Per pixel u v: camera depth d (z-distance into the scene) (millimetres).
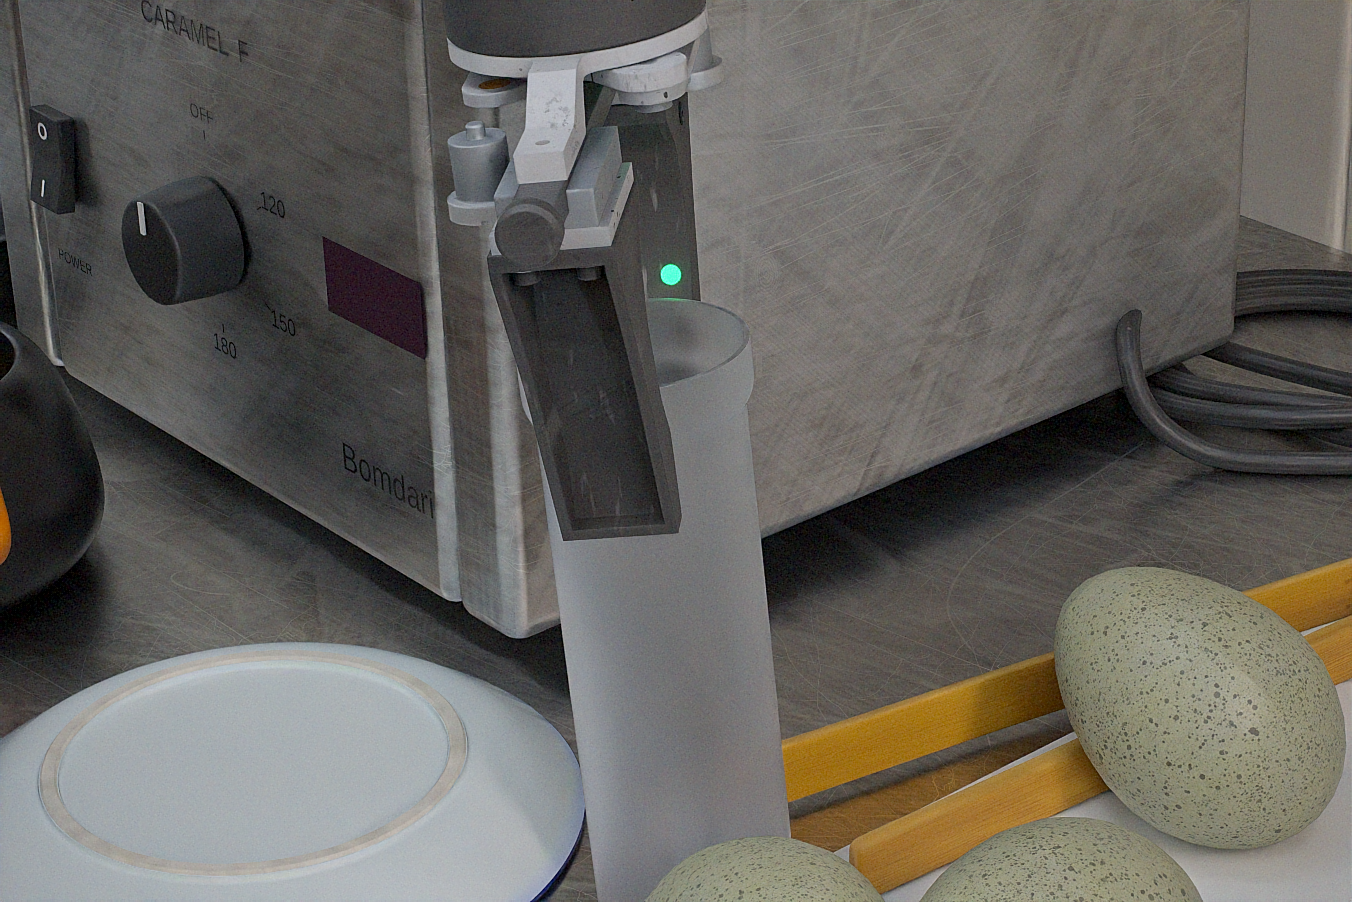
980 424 948
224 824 777
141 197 897
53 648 891
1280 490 957
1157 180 964
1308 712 752
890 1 866
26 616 909
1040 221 936
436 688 833
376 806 782
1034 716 836
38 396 906
